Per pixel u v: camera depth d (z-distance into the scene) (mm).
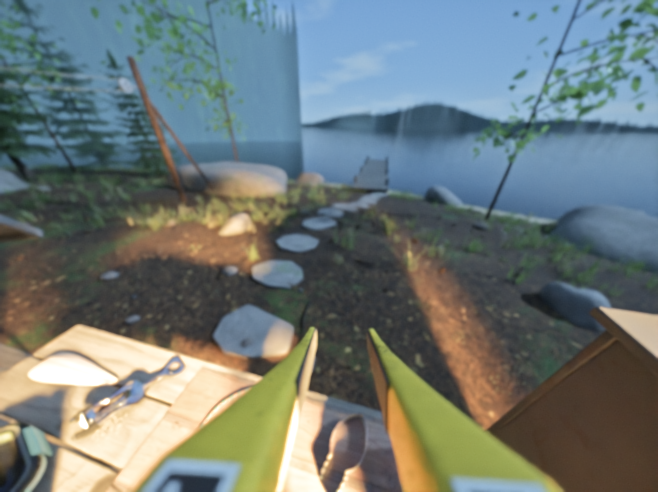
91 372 472
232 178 4602
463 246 2560
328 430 392
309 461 356
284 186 5247
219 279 1783
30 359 503
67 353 510
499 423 324
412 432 56
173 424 397
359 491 327
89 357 509
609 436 189
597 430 198
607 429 191
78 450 844
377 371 97
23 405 421
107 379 462
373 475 342
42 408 417
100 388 450
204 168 4837
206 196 4481
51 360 487
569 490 215
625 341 178
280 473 60
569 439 221
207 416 408
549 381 253
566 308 1497
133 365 494
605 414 194
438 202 5808
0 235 871
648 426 166
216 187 4667
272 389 73
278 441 58
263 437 54
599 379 203
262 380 78
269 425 58
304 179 7000
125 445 371
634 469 170
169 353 521
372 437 384
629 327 183
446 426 56
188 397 436
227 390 449
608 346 201
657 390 164
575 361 227
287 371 85
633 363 180
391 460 358
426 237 2617
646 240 2764
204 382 462
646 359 164
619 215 3298
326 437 383
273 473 53
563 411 232
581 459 208
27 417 404
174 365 495
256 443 52
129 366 492
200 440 52
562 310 1515
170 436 382
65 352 519
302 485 332
